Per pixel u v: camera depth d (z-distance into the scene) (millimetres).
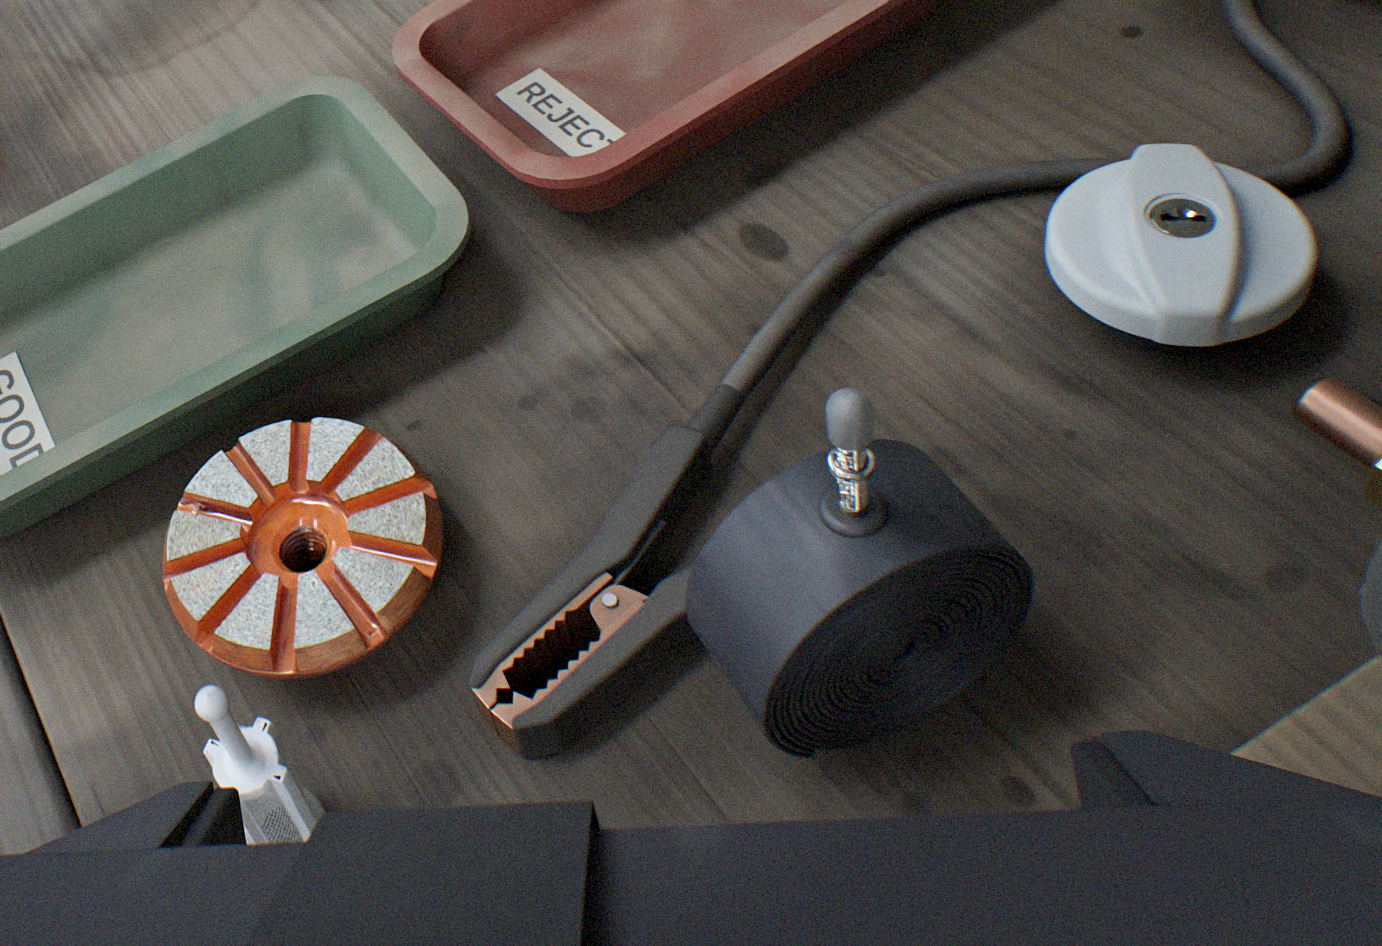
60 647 444
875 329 436
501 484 437
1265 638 345
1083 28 495
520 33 562
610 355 459
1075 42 492
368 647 388
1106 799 90
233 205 549
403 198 502
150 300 532
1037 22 503
